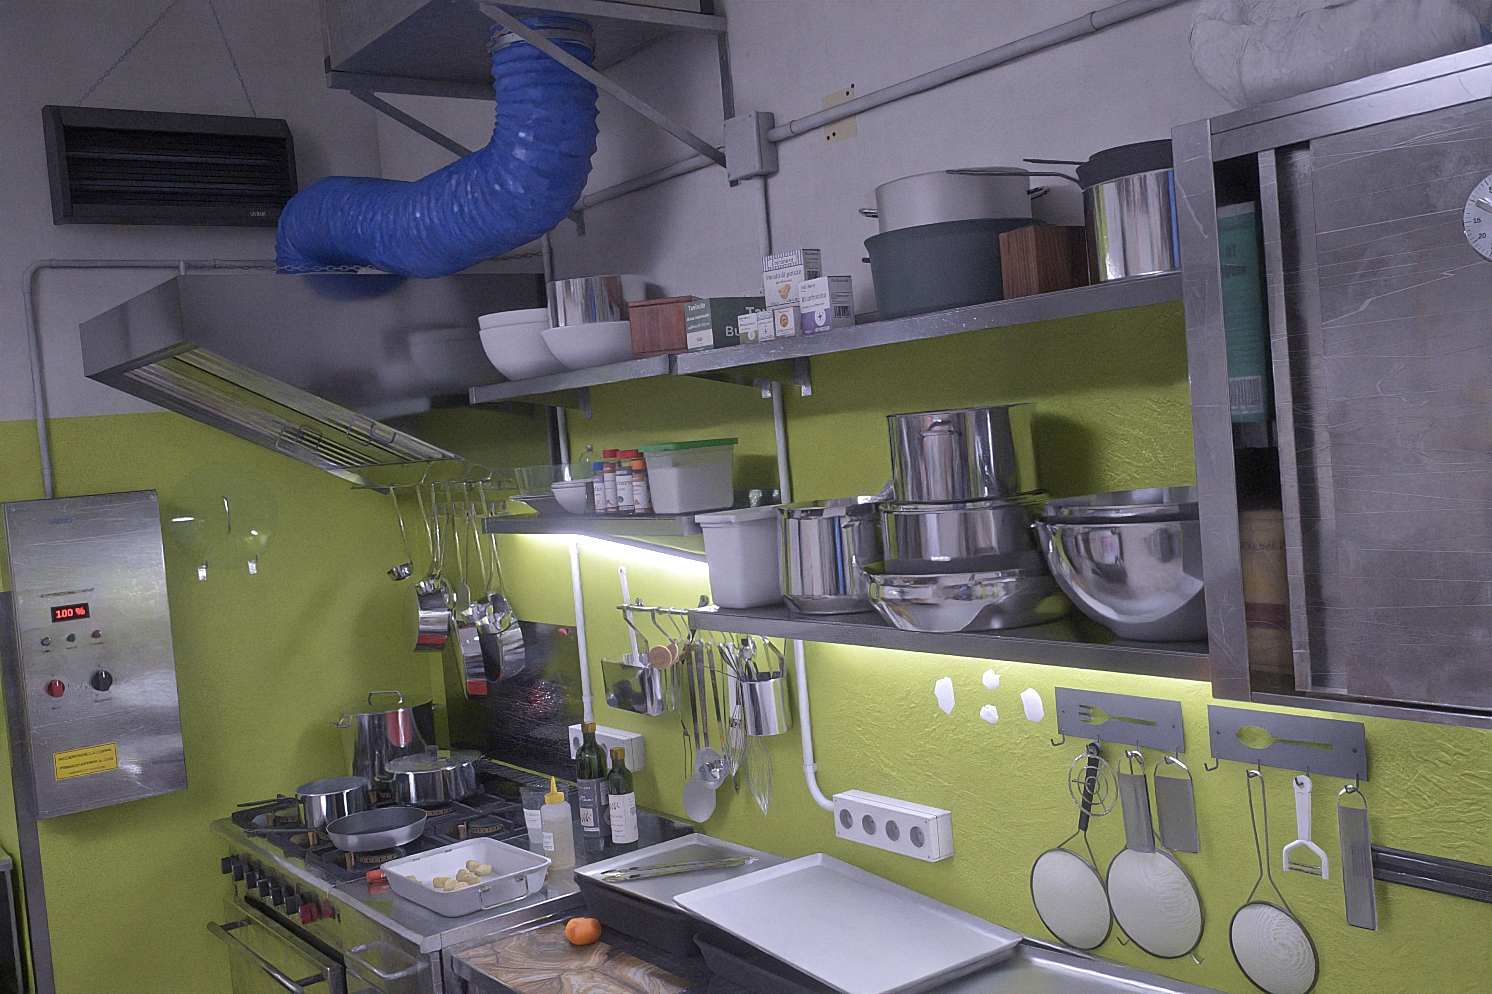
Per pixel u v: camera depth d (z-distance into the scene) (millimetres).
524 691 3907
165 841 3931
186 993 3958
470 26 2843
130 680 3751
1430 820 1881
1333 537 1547
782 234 2837
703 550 3161
